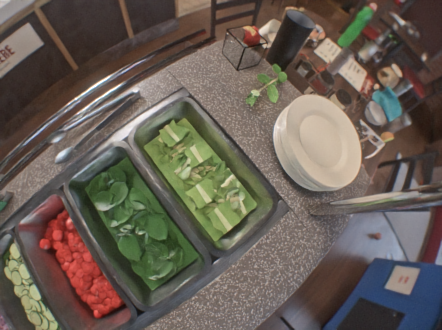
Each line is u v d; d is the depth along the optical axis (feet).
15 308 0.833
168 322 0.829
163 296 0.902
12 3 1.907
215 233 1.195
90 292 1.059
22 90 3.568
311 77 1.630
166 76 1.341
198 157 1.262
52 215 1.221
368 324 1.866
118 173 1.269
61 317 0.793
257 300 0.871
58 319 0.785
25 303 0.887
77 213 1.019
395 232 3.407
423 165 4.101
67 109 1.453
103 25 3.843
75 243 1.127
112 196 1.204
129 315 0.881
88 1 3.054
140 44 5.177
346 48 1.546
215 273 0.940
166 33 5.432
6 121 3.765
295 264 0.934
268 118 1.241
